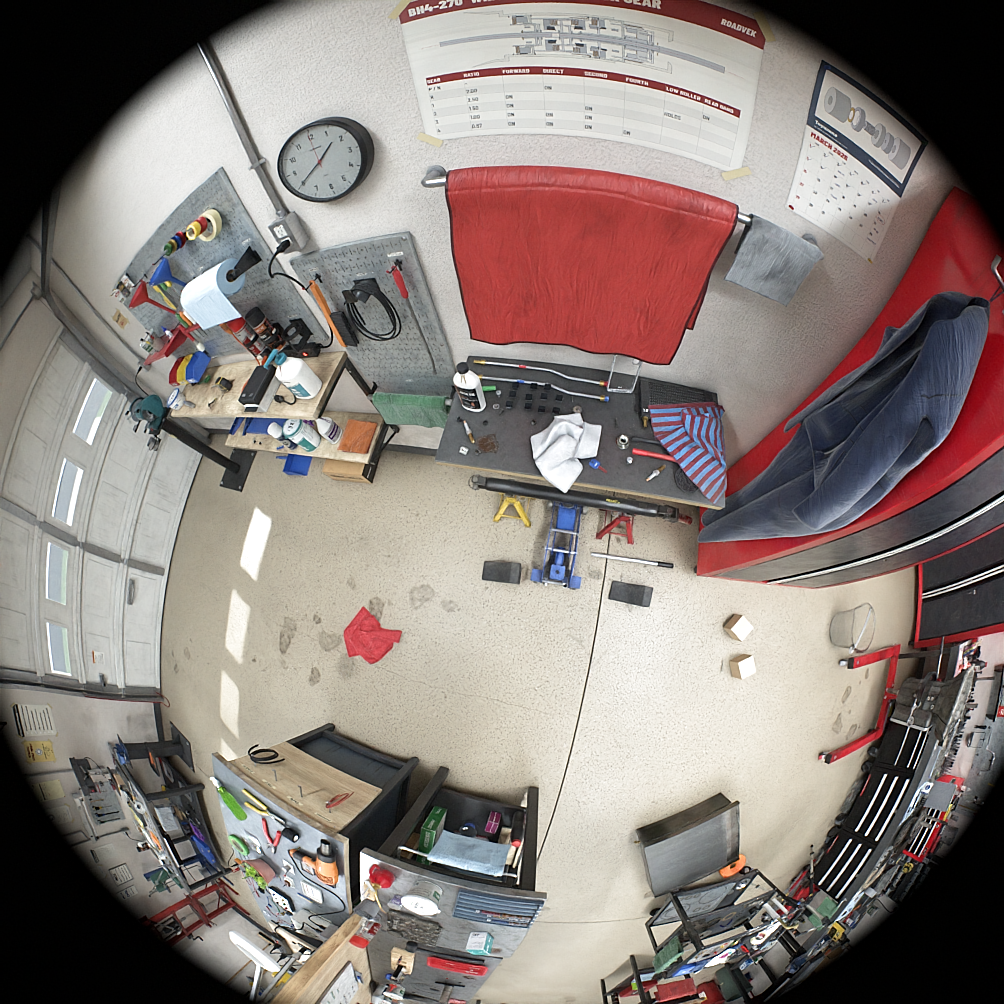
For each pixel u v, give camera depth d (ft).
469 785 4.491
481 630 5.348
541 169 1.237
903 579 4.425
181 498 6.664
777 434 3.133
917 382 0.714
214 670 5.313
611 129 0.996
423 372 3.762
